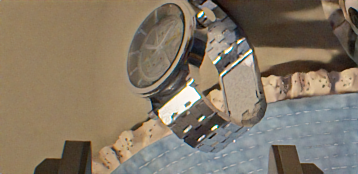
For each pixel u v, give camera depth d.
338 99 0.375
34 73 0.357
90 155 0.233
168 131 0.384
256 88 0.334
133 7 0.341
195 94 0.299
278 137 0.373
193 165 0.379
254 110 0.327
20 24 0.336
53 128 0.383
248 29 0.361
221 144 0.315
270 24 0.361
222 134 0.308
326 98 0.374
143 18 0.324
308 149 0.374
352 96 0.376
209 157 0.377
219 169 0.376
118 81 0.369
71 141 0.230
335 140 0.376
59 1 0.331
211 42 0.352
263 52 0.372
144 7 0.342
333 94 0.377
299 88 0.374
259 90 0.332
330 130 0.376
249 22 0.358
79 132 0.389
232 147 0.375
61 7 0.334
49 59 0.353
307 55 0.378
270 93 0.370
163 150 0.383
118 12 0.341
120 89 0.373
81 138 0.392
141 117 0.389
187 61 0.300
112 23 0.345
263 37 0.366
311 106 0.374
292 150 0.239
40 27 0.339
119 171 0.394
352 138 0.378
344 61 0.385
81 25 0.342
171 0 0.315
